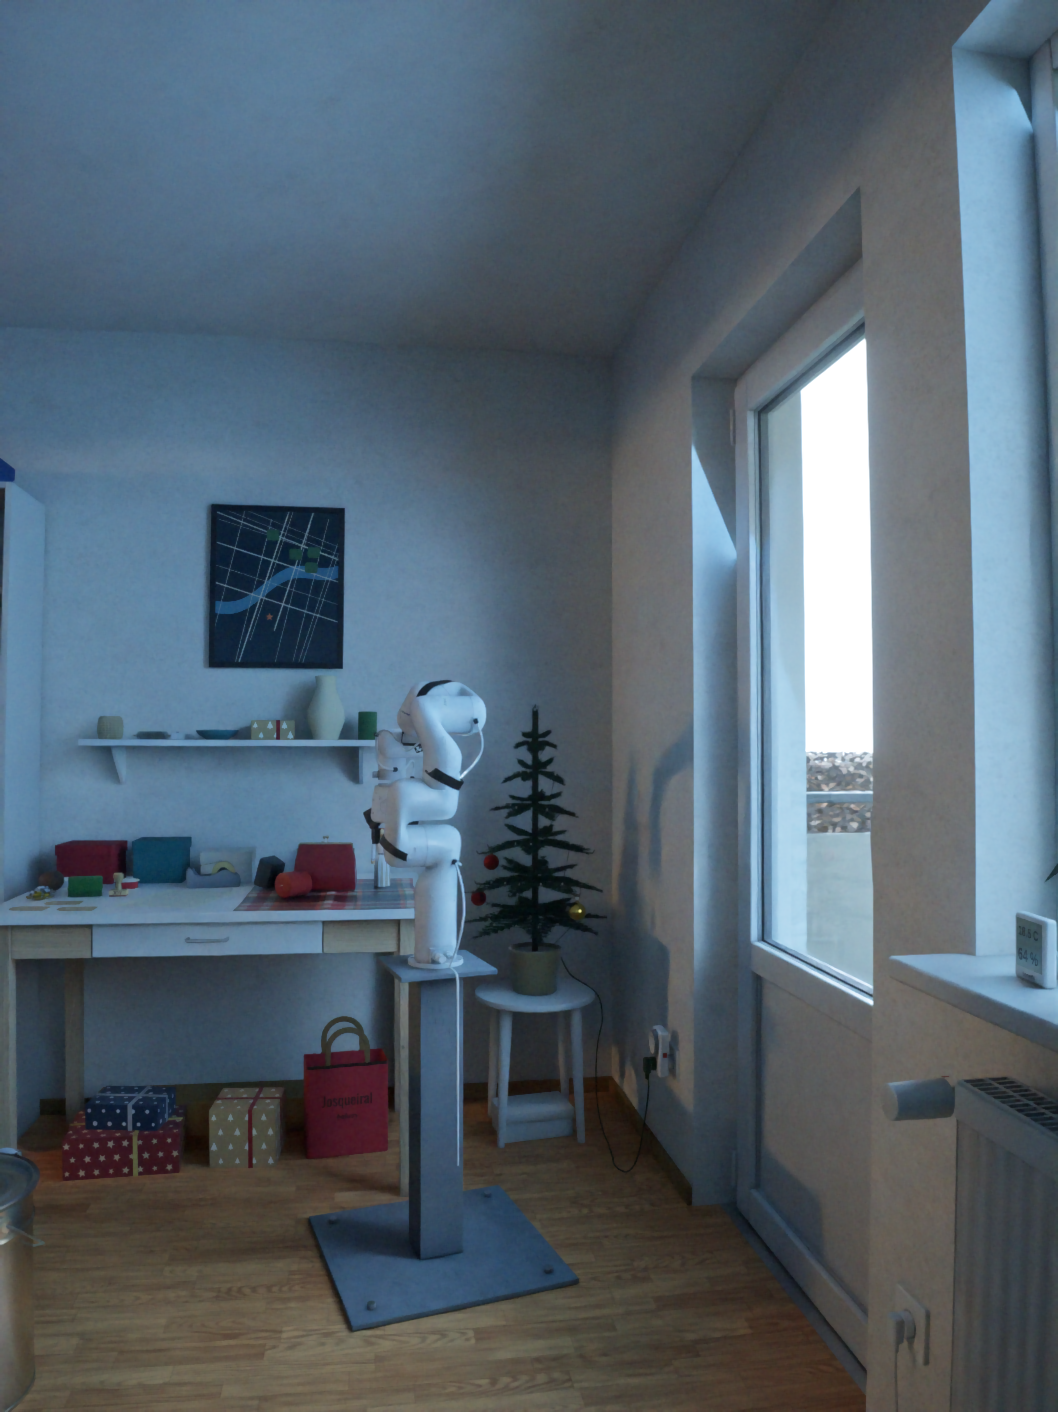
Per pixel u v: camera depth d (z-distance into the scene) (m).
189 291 2.834
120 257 2.619
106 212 2.386
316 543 3.165
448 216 2.433
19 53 1.797
